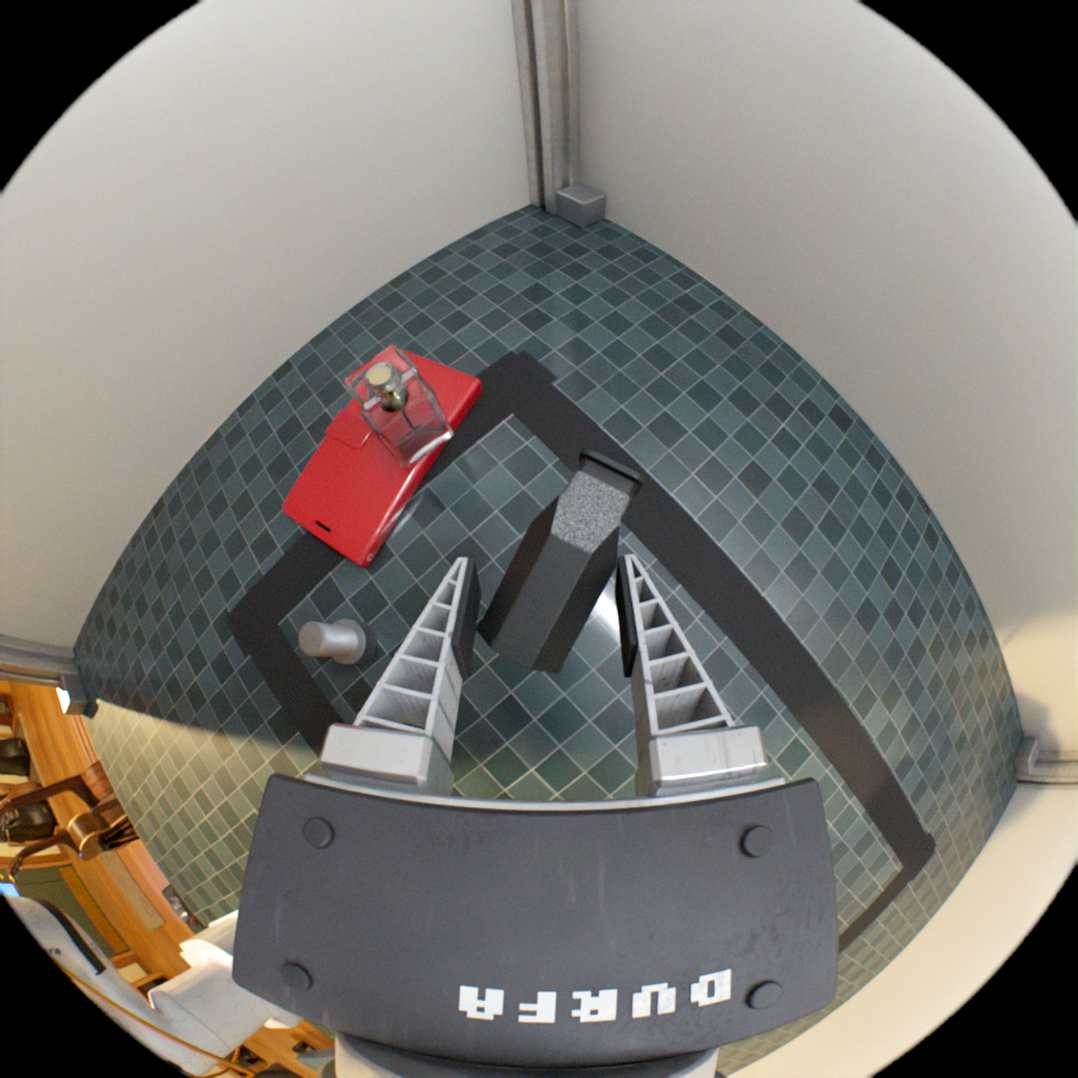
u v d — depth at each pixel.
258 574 0.302
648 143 0.248
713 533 0.289
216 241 0.197
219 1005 0.083
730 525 0.289
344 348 0.347
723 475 0.298
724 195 0.246
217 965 0.135
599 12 0.116
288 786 0.066
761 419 0.308
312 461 0.302
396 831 0.061
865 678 0.254
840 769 0.238
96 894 0.780
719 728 0.080
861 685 0.253
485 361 0.332
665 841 0.058
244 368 0.317
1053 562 0.136
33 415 0.138
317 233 0.263
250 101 0.108
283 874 0.052
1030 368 0.100
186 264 0.191
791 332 0.310
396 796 0.077
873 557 0.275
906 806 0.217
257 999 0.124
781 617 0.272
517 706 0.270
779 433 0.304
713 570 0.283
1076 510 0.094
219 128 0.112
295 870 0.053
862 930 0.180
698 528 0.290
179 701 0.279
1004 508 0.185
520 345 0.334
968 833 0.183
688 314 0.335
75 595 0.275
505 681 0.274
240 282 0.246
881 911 0.183
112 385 0.205
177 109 0.067
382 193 0.269
